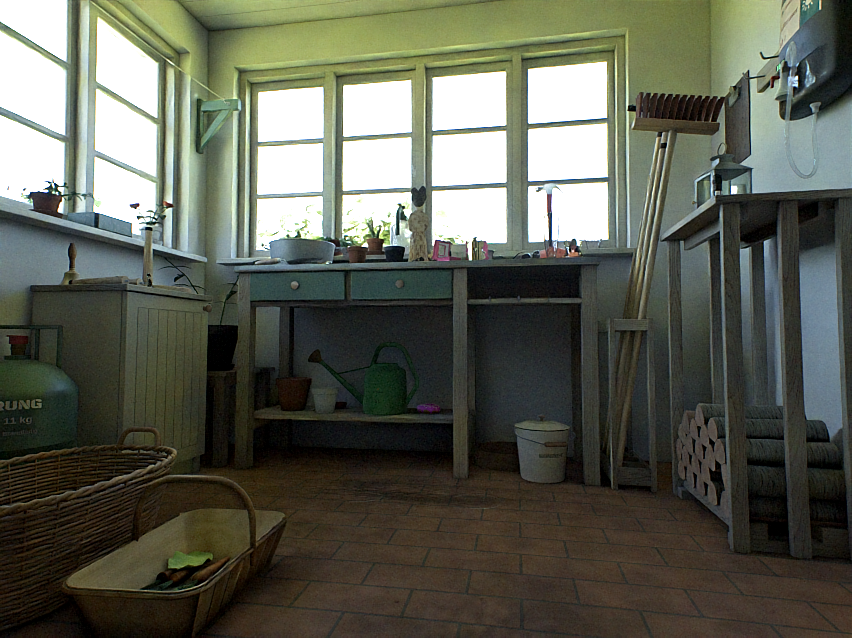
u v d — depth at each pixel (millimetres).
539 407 2462
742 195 1382
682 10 2442
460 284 2076
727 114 2201
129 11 2376
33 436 1464
